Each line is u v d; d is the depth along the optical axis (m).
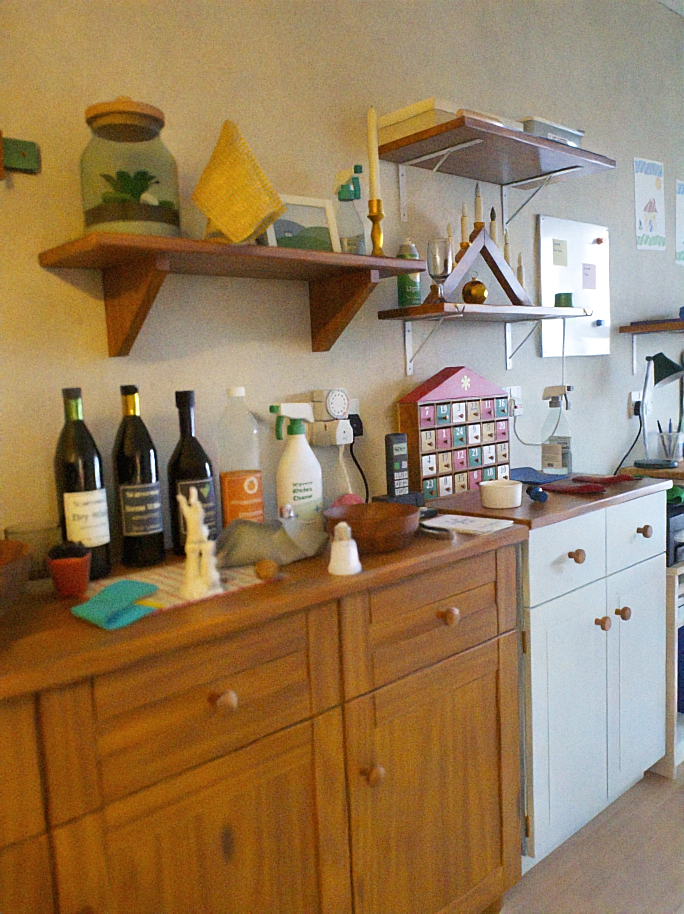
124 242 1.097
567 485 1.883
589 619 1.679
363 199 1.702
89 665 0.865
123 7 1.305
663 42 2.594
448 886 1.369
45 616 1.015
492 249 1.870
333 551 1.164
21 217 1.211
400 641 1.244
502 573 1.420
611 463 2.499
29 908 0.852
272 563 1.119
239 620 1.001
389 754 1.246
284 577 1.145
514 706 1.469
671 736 1.986
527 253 2.127
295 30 1.552
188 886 0.998
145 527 1.248
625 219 2.480
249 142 1.492
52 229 1.245
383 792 1.241
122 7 1.304
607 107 2.372
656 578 1.890
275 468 1.576
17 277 1.212
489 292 2.022
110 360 1.324
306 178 1.591
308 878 1.140
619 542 1.754
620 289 2.481
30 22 1.203
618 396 2.507
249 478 1.373
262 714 1.060
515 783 1.485
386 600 1.215
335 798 1.162
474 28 1.927
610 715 1.769
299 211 1.480
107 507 1.334
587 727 1.699
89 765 0.892
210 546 1.058
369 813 1.214
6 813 0.830
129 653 0.898
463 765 1.379
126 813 0.927
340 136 1.647
